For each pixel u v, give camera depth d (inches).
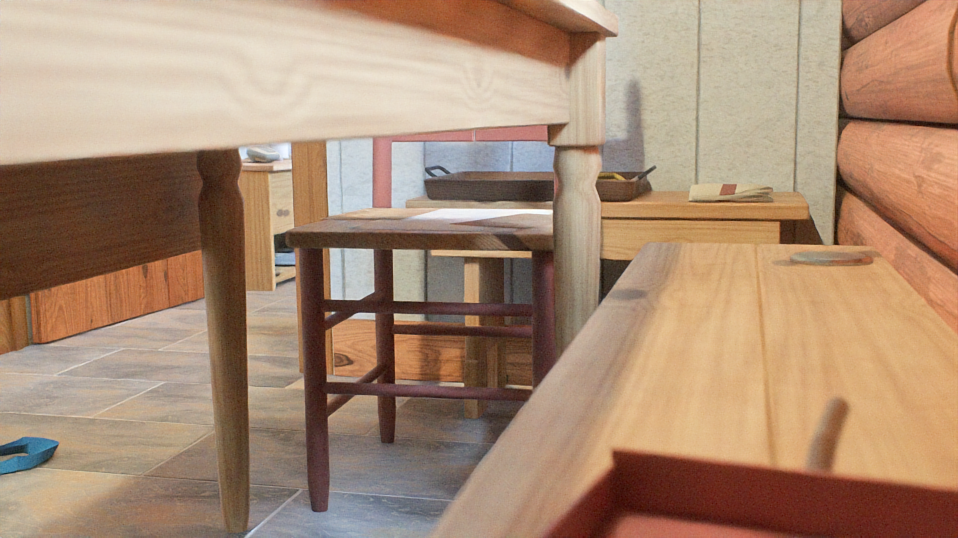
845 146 82.57
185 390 95.81
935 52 43.09
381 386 64.33
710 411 24.11
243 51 18.80
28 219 47.79
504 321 94.48
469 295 85.10
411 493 69.22
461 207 83.19
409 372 98.52
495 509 18.30
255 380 99.15
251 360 107.26
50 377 101.15
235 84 18.53
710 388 26.10
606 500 17.65
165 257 59.25
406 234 61.14
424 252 97.36
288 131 20.74
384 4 26.04
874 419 23.35
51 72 13.61
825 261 46.30
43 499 68.86
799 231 89.15
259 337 118.31
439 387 63.77
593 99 53.63
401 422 85.16
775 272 44.57
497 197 82.27
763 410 24.14
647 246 53.58
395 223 65.68
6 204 46.34
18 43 12.98
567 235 55.10
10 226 46.63
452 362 97.38
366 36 24.86
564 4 40.23
